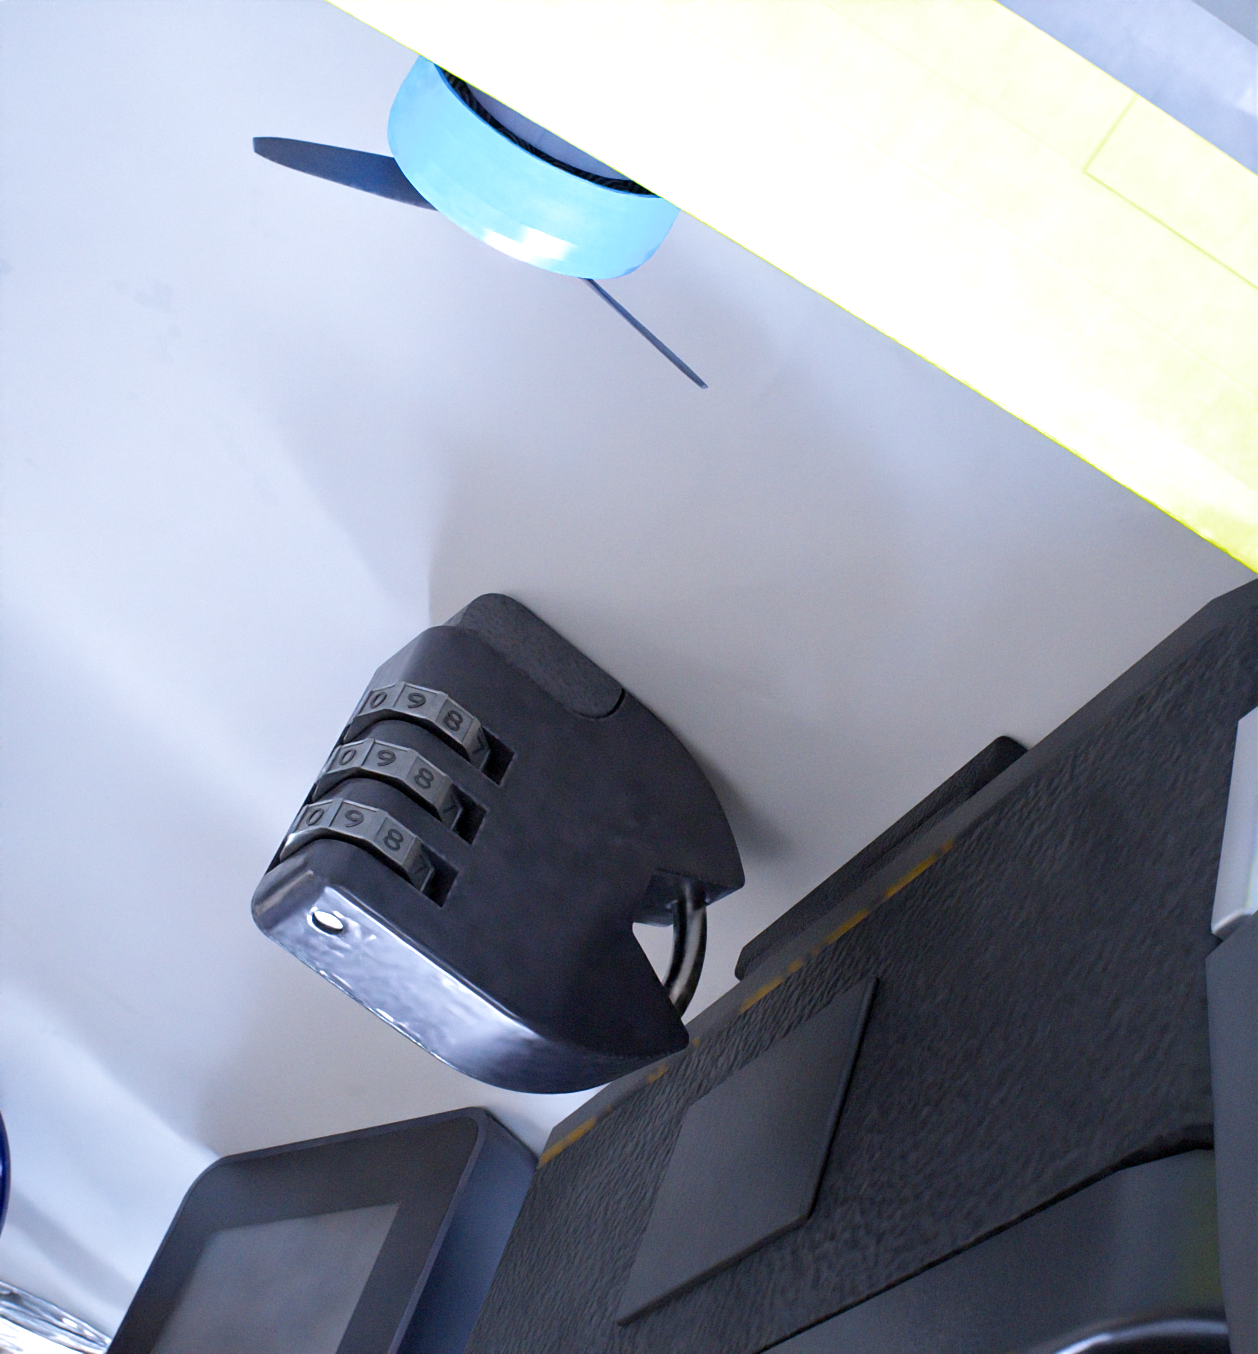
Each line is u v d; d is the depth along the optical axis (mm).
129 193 179
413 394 186
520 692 195
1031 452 170
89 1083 304
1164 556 173
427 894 185
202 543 209
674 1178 195
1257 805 133
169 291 186
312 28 161
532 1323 212
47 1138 323
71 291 190
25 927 276
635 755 201
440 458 191
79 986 283
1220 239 113
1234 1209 81
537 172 125
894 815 206
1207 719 149
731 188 117
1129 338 117
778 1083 185
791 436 176
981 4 109
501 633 197
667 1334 176
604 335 175
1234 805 135
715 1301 170
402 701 187
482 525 195
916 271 118
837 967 192
